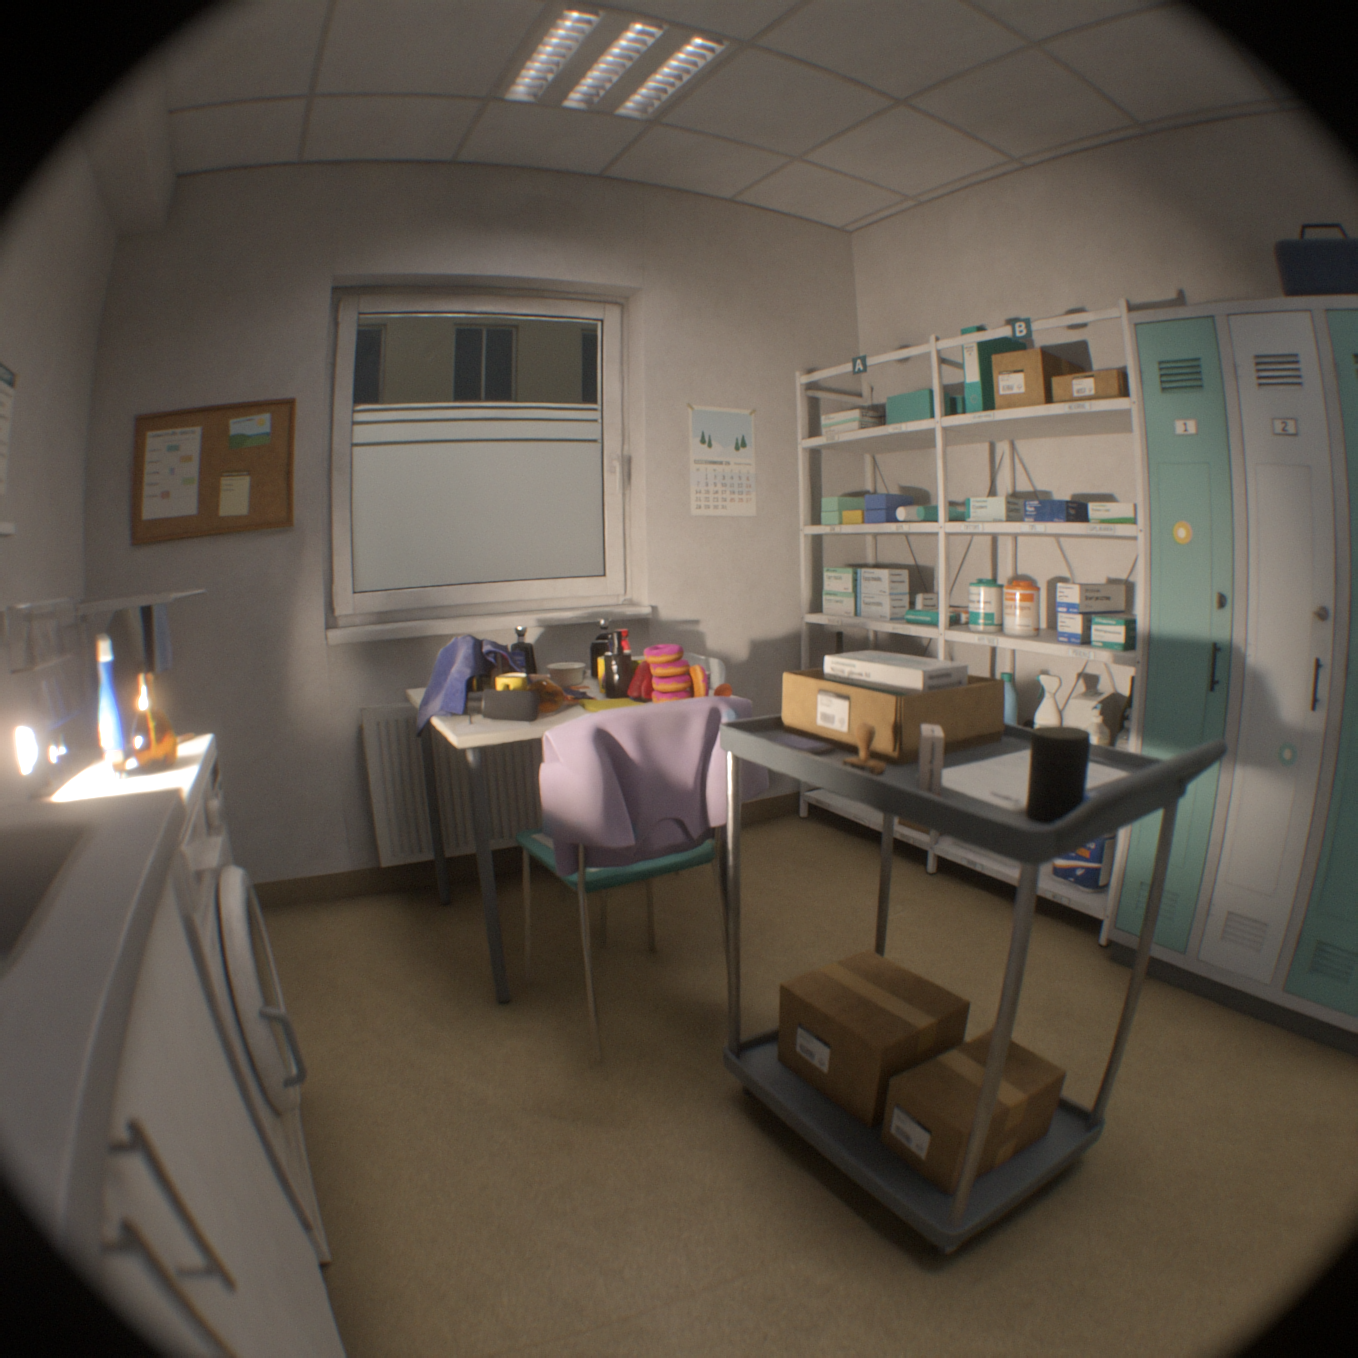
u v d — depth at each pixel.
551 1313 0.938
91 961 0.366
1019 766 1.186
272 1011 0.973
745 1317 0.941
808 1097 1.409
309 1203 0.988
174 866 0.808
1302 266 1.169
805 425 3.227
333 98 1.632
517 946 2.285
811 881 2.754
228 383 2.092
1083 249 2.173
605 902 2.273
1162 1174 1.099
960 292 2.729
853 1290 0.983
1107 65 1.407
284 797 2.415
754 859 2.980
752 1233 1.147
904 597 2.953
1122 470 2.268
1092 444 2.357
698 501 3.031
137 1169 0.341
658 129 2.205
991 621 2.503
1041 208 2.272
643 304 2.784
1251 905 1.541
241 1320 0.383
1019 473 2.667
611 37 1.579
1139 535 1.866
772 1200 1.235
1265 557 1.455
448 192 2.320
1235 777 1.590
